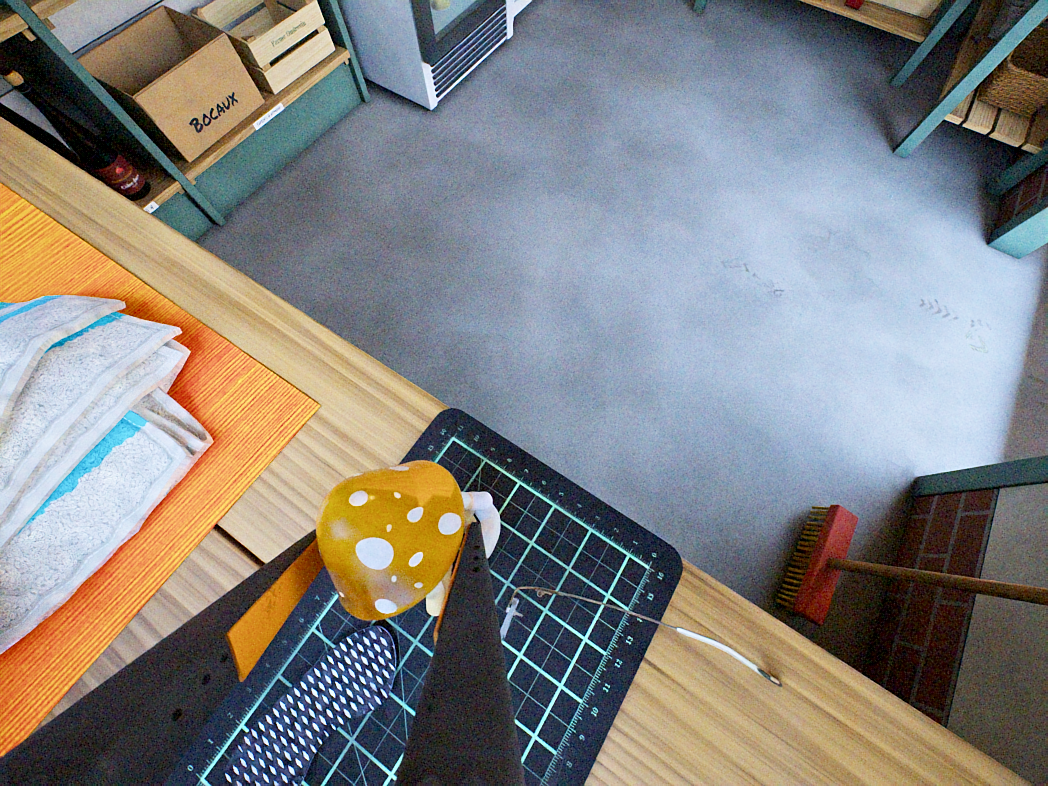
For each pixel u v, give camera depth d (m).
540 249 1.413
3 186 0.321
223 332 0.279
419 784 0.075
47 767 0.081
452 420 0.256
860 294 1.366
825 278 1.387
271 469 0.246
